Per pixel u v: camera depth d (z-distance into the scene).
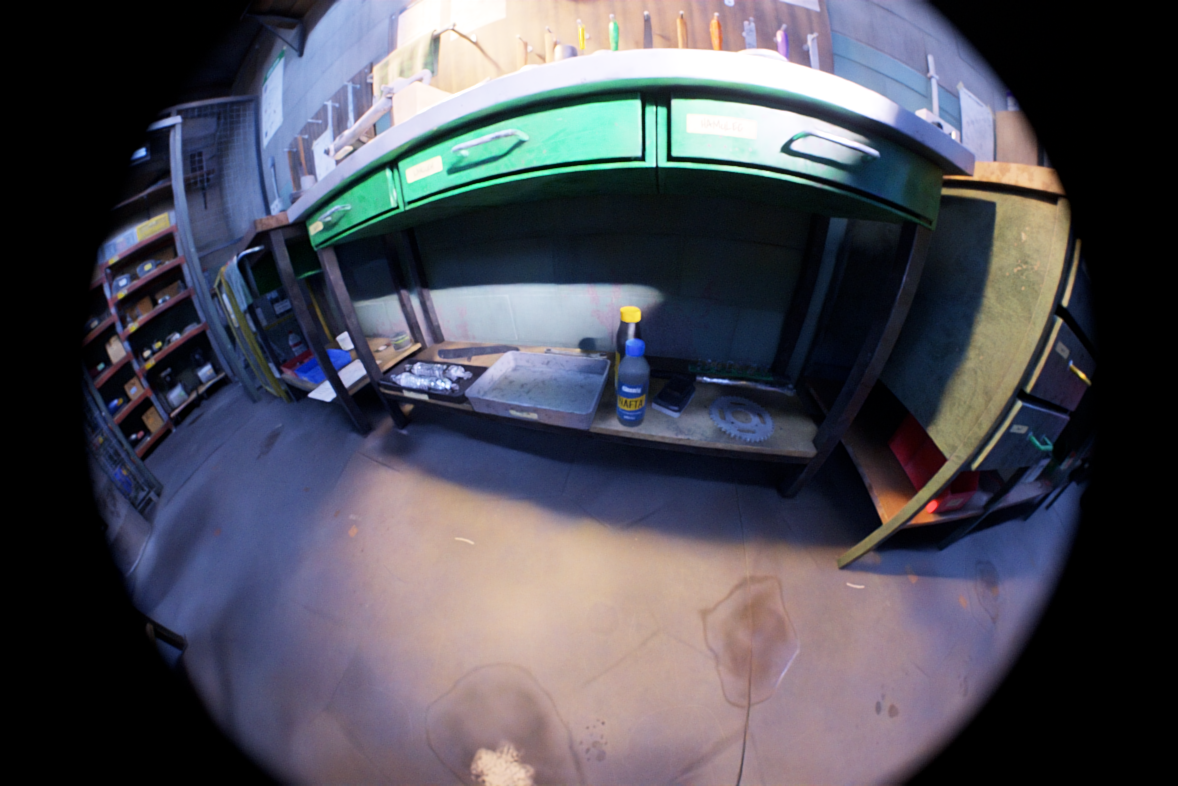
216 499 0.430
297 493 0.577
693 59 0.160
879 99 0.101
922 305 0.277
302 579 0.362
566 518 0.600
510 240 0.782
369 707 0.186
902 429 0.407
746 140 0.221
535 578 0.476
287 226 0.429
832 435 0.439
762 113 0.194
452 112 0.240
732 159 0.241
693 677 0.294
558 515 0.607
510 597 0.439
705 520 0.570
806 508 0.548
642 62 0.175
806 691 0.210
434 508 0.610
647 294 0.785
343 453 0.755
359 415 0.809
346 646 0.275
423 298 0.928
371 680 0.236
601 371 0.760
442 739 0.180
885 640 0.214
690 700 0.259
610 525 0.581
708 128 0.226
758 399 0.648
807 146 0.198
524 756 0.181
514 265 0.831
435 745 0.166
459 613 0.399
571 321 0.905
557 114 0.253
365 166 0.304
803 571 0.418
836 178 0.206
